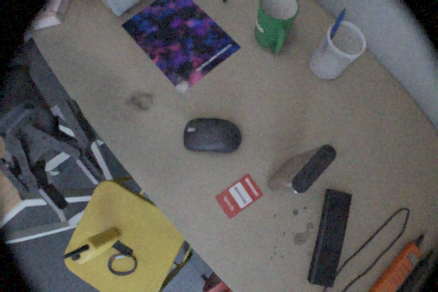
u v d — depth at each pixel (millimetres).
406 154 441
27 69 224
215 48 466
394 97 459
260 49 468
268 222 418
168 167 430
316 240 407
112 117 442
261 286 400
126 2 449
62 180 1158
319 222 419
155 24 474
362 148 441
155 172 428
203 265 1110
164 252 501
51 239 1110
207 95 452
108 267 490
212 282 1009
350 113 451
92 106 445
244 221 417
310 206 423
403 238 415
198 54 464
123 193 519
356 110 452
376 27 418
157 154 433
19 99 194
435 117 437
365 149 441
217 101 450
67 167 1165
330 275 384
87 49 465
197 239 411
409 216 422
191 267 1107
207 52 465
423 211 423
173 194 422
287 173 329
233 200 420
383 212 423
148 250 501
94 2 485
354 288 400
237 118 446
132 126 440
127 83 453
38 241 1105
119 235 505
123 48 465
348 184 430
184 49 465
